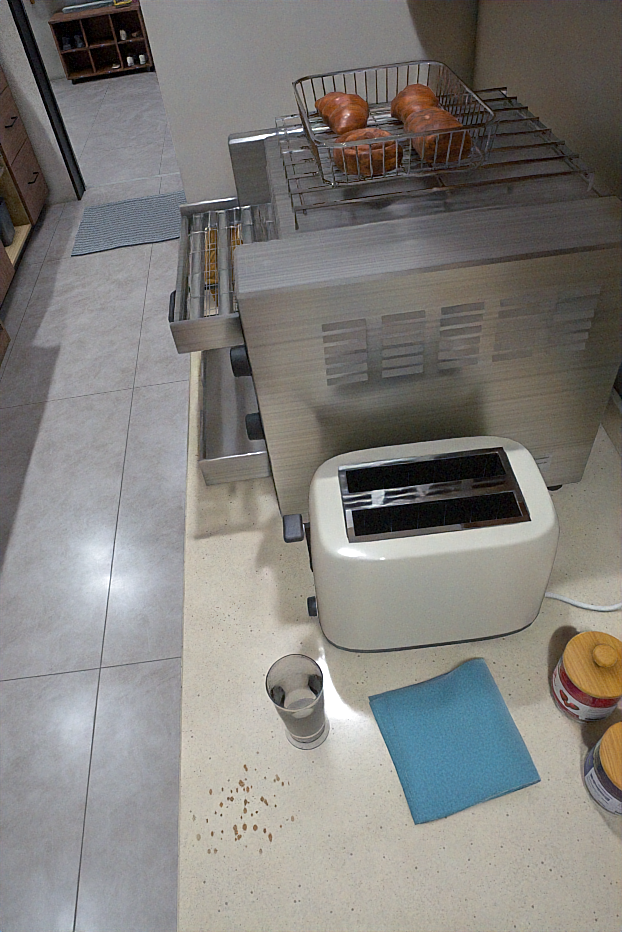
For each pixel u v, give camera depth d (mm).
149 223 3495
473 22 1229
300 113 768
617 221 614
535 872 577
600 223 615
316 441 738
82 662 1734
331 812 631
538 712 677
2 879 1380
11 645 1789
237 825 631
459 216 648
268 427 713
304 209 645
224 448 926
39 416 2466
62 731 1605
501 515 674
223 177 1409
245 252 639
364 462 692
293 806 638
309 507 683
